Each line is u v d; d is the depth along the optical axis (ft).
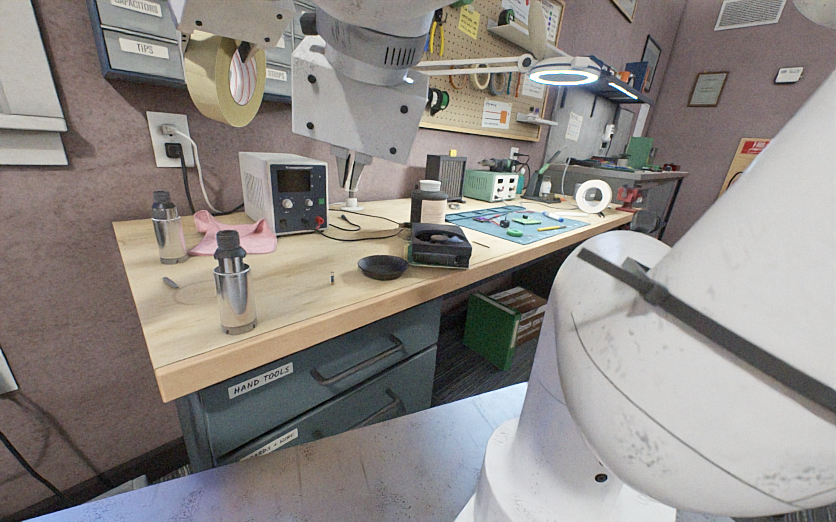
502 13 4.021
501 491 0.821
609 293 0.428
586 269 0.554
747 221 0.258
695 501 0.320
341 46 0.684
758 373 0.255
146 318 1.202
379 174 3.760
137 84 2.161
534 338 5.777
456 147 4.541
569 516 0.745
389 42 0.674
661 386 0.300
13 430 2.249
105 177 2.189
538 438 0.753
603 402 0.349
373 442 1.198
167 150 2.326
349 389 1.722
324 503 0.988
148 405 2.795
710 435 0.283
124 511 0.925
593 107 7.204
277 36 1.257
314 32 0.734
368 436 1.221
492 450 0.930
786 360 0.244
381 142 0.905
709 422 0.281
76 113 2.014
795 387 0.239
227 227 2.142
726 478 0.290
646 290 0.303
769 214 0.247
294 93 0.810
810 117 0.241
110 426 2.646
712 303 0.270
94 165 2.136
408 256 2.011
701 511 0.329
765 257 0.247
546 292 6.887
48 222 2.070
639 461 0.332
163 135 2.315
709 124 9.790
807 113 0.245
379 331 1.710
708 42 9.477
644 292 0.305
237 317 1.130
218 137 2.565
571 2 5.446
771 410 0.256
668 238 11.044
